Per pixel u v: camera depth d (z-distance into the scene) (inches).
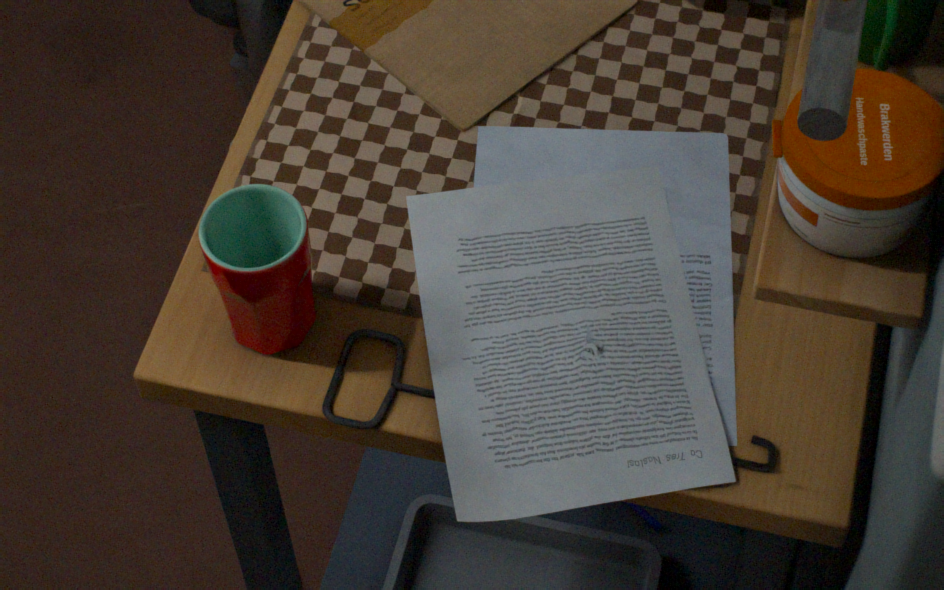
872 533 46.15
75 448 89.56
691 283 52.43
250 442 55.20
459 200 54.48
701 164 55.14
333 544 86.01
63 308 94.75
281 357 51.29
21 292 95.45
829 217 41.93
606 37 58.47
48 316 94.46
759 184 54.67
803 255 43.45
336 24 58.89
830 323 51.57
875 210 41.23
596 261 52.95
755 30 58.53
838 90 37.55
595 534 76.21
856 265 43.23
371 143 55.97
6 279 95.99
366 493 79.65
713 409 49.68
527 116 56.50
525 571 77.00
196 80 104.37
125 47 106.09
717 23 58.75
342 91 57.32
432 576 76.96
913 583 40.45
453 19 58.88
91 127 102.36
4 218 98.50
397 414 50.05
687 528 78.25
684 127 56.09
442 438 49.09
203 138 101.67
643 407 49.62
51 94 103.96
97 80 104.54
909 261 43.27
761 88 57.00
